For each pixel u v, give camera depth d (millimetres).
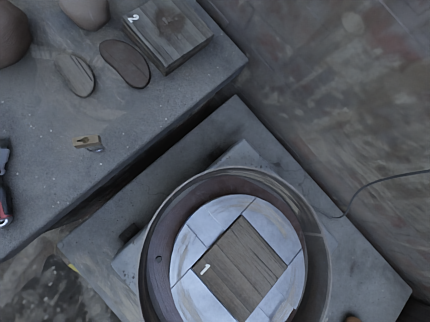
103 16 494
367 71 424
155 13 527
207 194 556
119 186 963
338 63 454
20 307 1020
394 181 540
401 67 379
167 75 547
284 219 528
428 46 341
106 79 516
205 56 578
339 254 714
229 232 490
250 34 578
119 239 600
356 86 458
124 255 502
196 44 532
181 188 503
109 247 592
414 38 347
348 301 690
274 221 522
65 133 476
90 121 490
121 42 526
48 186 450
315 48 475
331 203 744
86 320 1059
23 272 1052
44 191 447
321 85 521
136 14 517
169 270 462
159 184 648
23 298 1029
